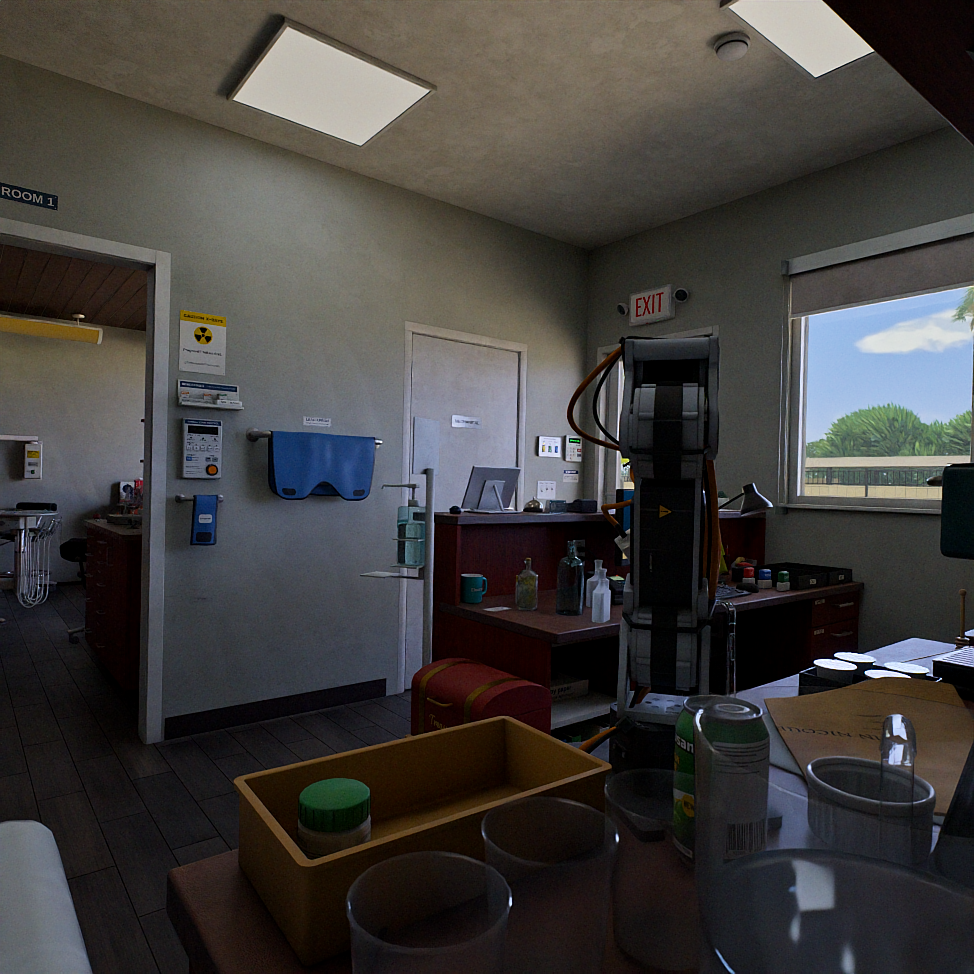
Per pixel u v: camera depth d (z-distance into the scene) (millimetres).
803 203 3452
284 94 2799
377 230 3615
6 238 2642
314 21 2371
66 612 5720
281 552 3322
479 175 3534
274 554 3300
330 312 3457
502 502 2695
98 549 4019
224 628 3159
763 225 3622
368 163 3428
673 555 597
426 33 2422
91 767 2708
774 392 3560
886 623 3117
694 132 3055
